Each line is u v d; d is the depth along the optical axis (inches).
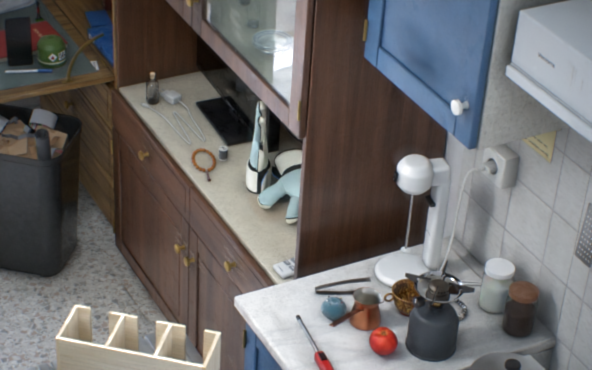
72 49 177.55
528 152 121.25
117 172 174.55
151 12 165.15
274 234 145.20
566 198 117.78
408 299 126.45
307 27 117.89
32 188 173.43
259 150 144.53
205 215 149.87
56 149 175.87
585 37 96.36
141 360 112.96
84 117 185.65
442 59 107.05
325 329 123.18
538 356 124.60
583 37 96.35
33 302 178.17
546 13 99.15
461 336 123.47
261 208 149.03
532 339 123.69
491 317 125.96
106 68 174.02
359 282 129.15
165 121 162.77
